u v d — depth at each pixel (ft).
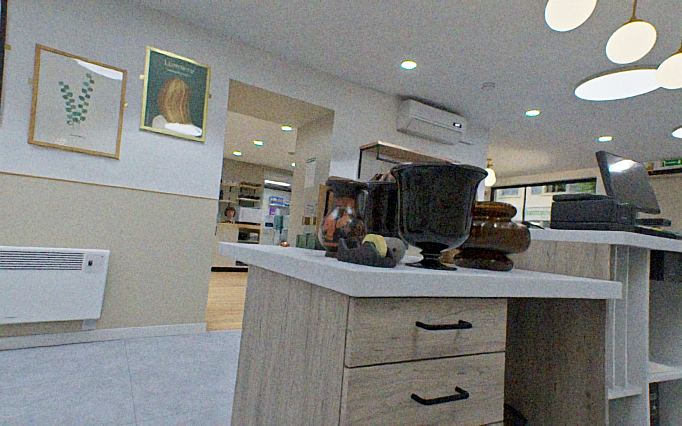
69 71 8.338
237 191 25.184
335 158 11.686
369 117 12.347
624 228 4.278
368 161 12.332
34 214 8.062
